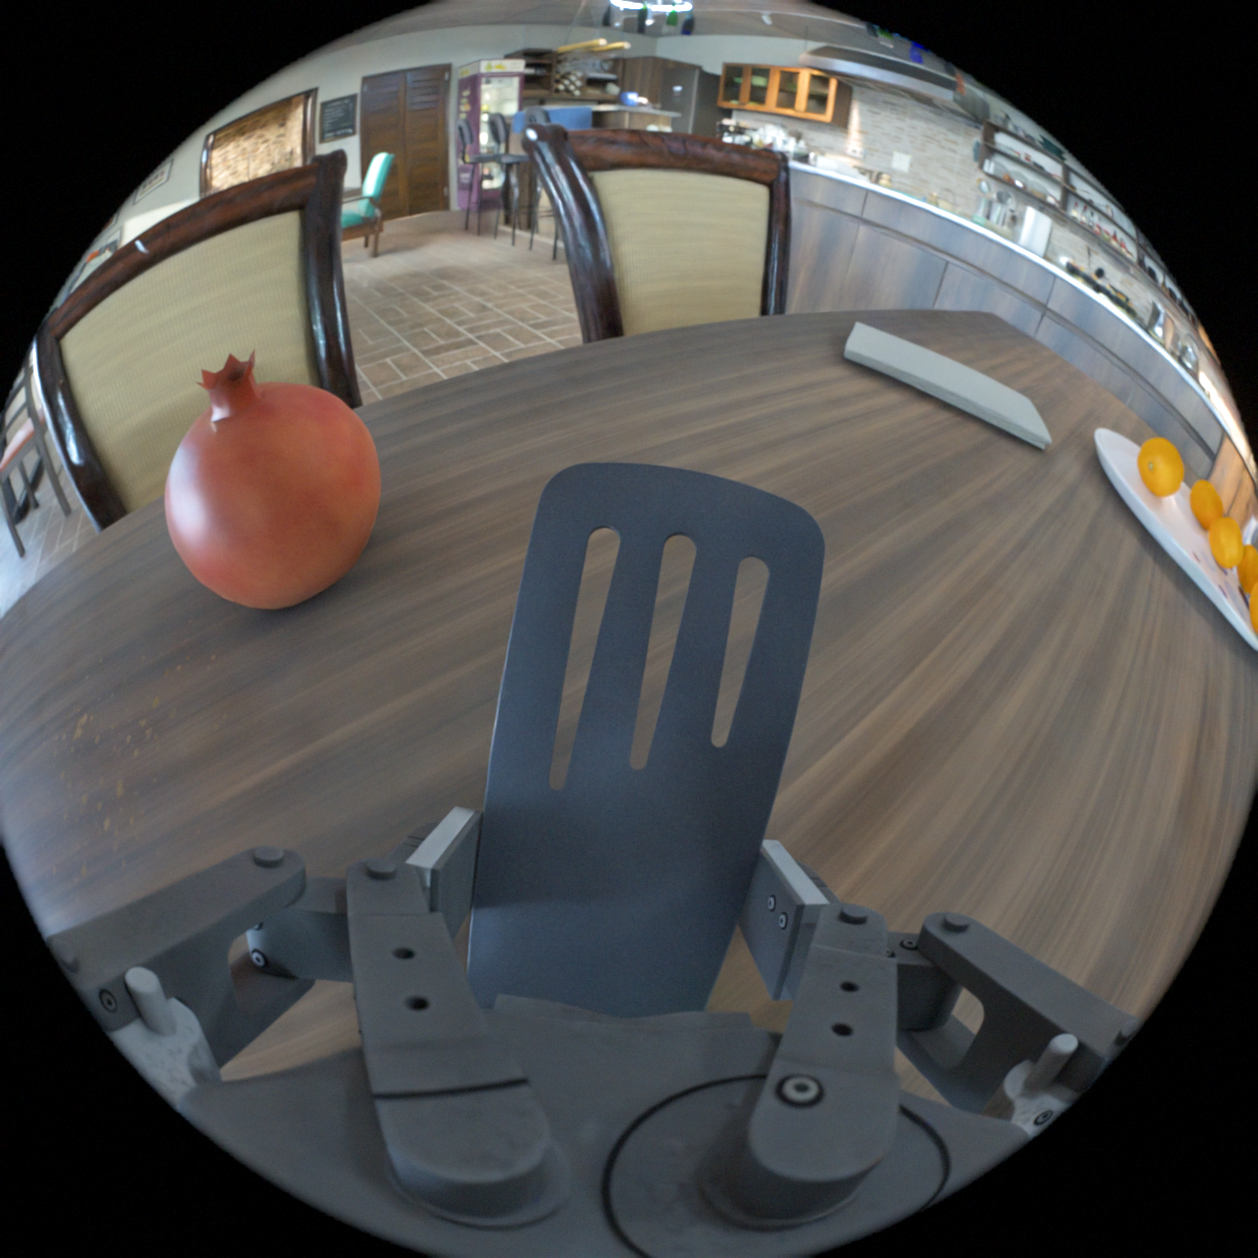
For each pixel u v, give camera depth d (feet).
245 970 0.203
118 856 0.366
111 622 0.551
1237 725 0.568
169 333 1.208
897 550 0.746
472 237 12.106
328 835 0.434
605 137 1.531
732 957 0.399
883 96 9.214
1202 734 0.556
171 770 0.443
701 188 1.843
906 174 10.936
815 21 6.090
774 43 10.002
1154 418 3.809
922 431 1.020
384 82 10.091
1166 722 0.572
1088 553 0.825
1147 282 6.206
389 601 0.613
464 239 11.937
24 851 0.299
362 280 9.399
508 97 12.545
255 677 0.529
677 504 0.424
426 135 13.069
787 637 0.398
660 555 0.414
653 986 0.336
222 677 0.523
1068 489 0.983
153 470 1.415
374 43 7.782
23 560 3.794
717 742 0.530
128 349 1.112
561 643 0.400
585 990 0.336
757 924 0.336
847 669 0.599
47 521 4.260
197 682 0.514
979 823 0.480
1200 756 0.527
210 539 0.434
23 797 0.350
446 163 14.419
